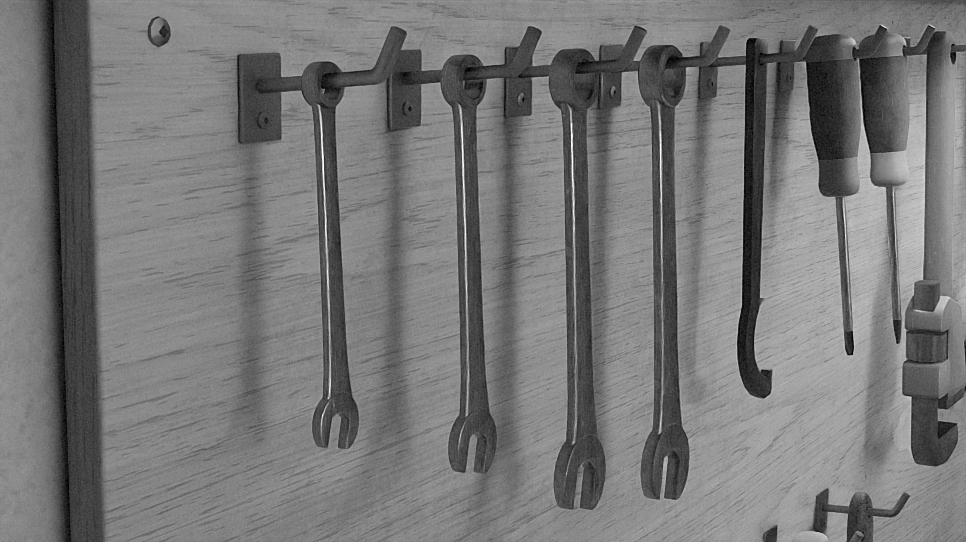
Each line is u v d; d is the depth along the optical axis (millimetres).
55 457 516
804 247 1039
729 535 979
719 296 926
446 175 662
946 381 1171
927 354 1159
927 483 1361
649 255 839
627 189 808
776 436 1032
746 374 878
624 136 799
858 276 1142
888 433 1247
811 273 1056
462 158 610
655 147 759
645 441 859
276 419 581
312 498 606
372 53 608
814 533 1021
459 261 617
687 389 900
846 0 1059
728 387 952
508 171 705
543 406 756
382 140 620
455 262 675
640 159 817
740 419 975
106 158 495
